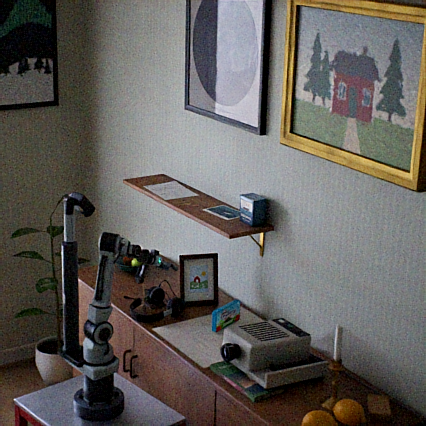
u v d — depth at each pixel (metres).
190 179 3.750
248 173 3.392
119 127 4.218
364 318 2.958
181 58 3.672
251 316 3.405
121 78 4.131
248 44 3.246
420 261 2.708
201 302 3.485
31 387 4.428
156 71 3.856
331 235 3.037
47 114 4.419
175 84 3.741
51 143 4.471
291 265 3.250
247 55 3.261
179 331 3.266
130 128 4.128
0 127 4.304
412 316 2.771
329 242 3.051
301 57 3.001
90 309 2.971
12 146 4.362
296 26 2.988
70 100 4.466
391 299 2.838
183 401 3.126
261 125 3.244
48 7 4.260
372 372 2.965
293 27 2.994
